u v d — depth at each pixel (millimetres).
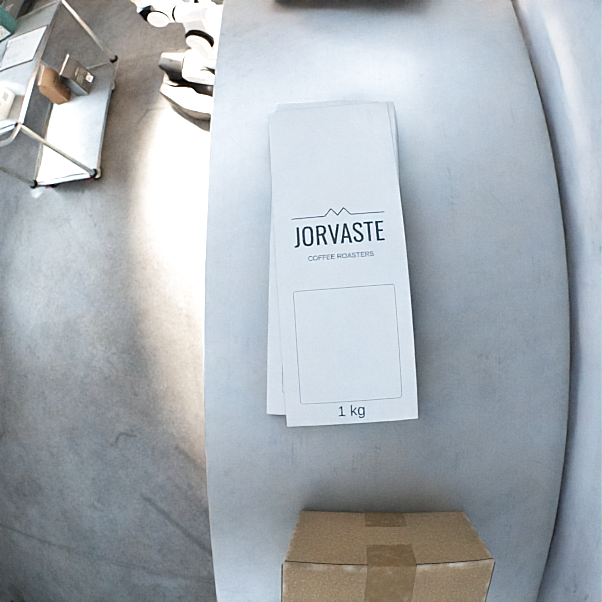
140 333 2309
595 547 360
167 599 2178
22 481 2333
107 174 2410
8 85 1590
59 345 2361
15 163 2512
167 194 2354
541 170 498
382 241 463
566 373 477
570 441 483
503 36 516
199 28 1656
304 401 459
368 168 471
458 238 504
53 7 1612
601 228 416
